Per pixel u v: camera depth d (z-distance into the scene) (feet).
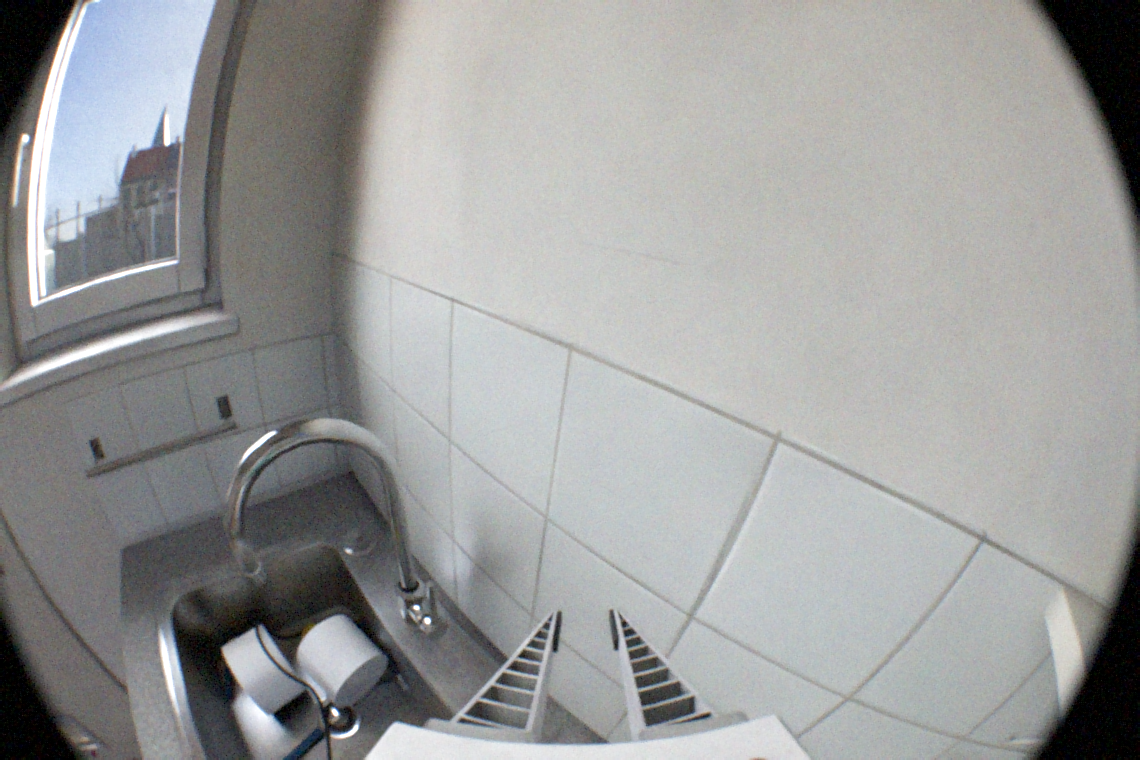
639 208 0.719
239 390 1.802
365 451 1.139
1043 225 0.180
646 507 0.831
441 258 1.216
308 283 1.996
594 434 0.895
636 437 0.816
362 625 1.960
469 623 1.663
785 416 0.603
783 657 0.626
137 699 0.470
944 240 0.345
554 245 0.885
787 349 0.582
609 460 0.879
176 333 1.353
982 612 0.289
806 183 0.492
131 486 1.226
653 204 0.696
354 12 1.420
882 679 0.444
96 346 0.970
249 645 1.209
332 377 2.311
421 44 1.114
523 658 0.383
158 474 1.399
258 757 0.878
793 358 0.577
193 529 1.561
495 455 1.184
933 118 0.291
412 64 1.173
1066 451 0.180
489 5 0.845
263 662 1.184
